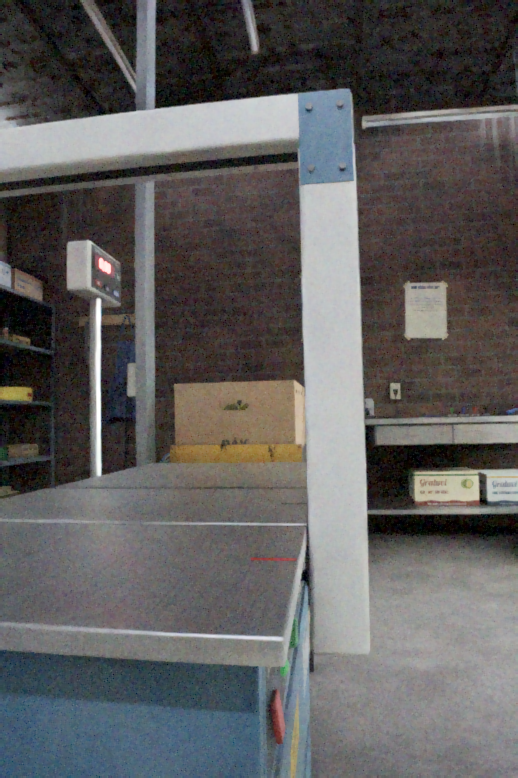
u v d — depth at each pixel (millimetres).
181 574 453
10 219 4272
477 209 3733
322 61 3584
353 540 612
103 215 4151
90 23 3171
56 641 335
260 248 3950
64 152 694
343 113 640
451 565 2680
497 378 3653
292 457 1698
